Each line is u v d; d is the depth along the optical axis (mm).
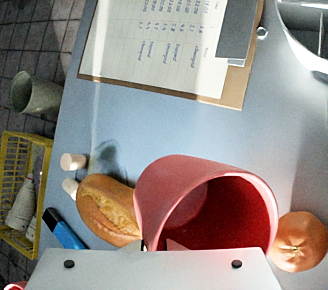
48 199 510
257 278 150
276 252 289
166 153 407
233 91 365
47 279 145
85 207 386
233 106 364
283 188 336
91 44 472
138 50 429
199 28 387
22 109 1560
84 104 478
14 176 1735
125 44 440
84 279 148
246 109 360
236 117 365
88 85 476
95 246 457
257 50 356
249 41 339
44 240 513
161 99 414
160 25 414
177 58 400
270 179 344
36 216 1451
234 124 366
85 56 476
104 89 460
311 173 322
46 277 146
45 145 1441
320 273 310
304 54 276
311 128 324
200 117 387
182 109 399
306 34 324
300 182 328
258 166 351
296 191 329
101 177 415
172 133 404
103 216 377
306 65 315
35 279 143
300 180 328
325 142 317
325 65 264
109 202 377
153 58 417
